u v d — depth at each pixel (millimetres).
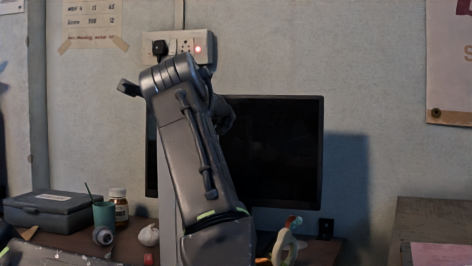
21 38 1333
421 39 1043
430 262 616
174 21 1247
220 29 1205
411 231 811
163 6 1254
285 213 1191
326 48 1119
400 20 1055
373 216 1116
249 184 1029
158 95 550
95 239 1060
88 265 436
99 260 440
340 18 1101
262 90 1183
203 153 486
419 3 1036
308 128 987
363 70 1095
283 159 1004
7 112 1376
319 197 984
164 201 923
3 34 1357
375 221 1116
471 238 759
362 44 1090
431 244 687
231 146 1039
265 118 1014
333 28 1109
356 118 1110
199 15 1221
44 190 1320
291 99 996
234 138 1037
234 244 443
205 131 508
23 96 1348
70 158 1405
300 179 994
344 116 1120
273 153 1011
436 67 1031
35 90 1368
